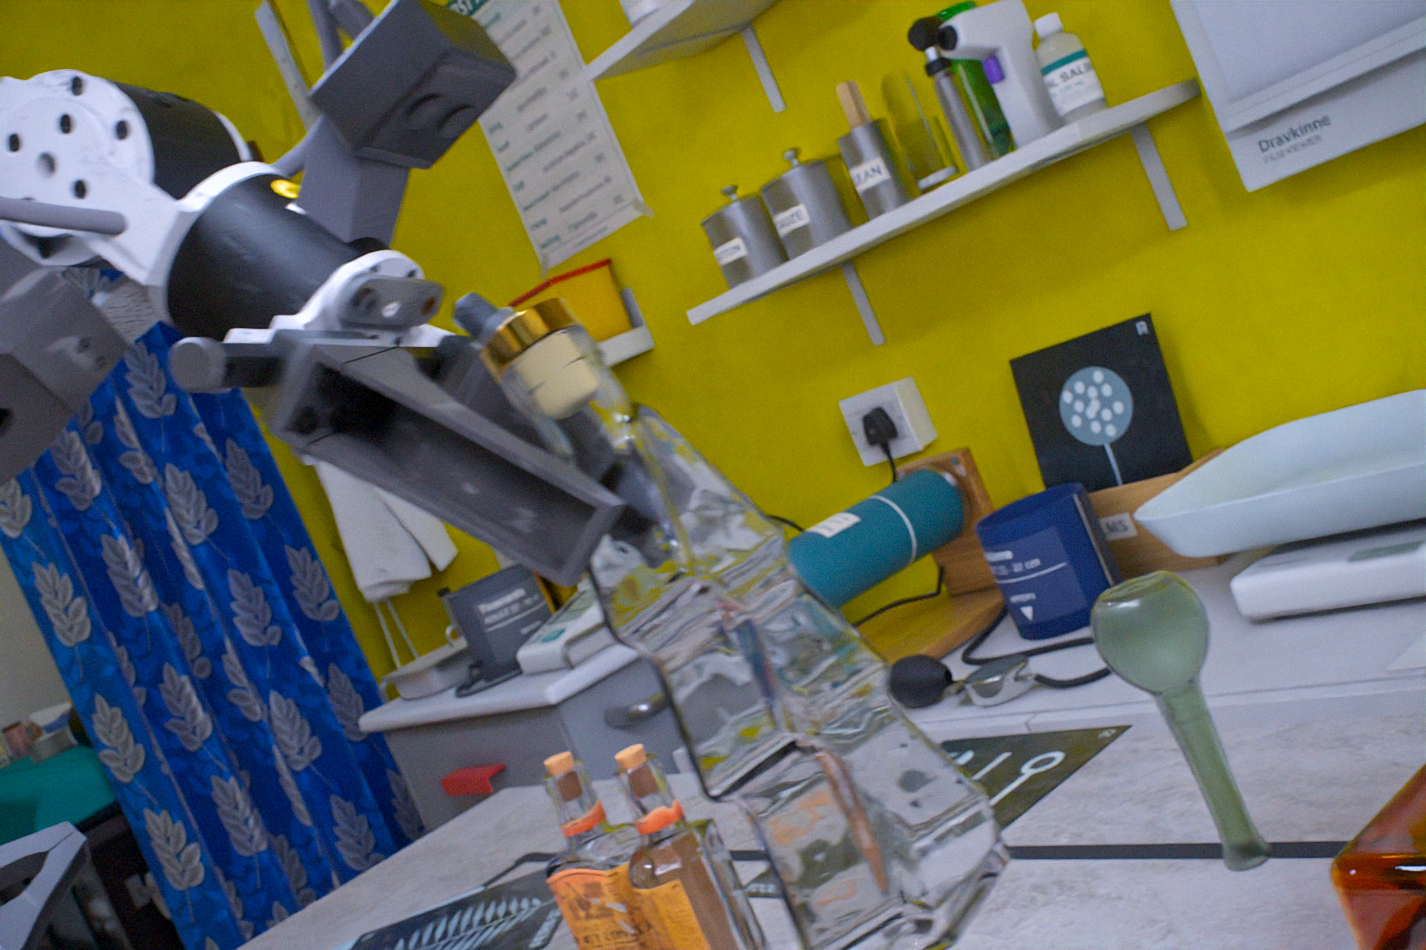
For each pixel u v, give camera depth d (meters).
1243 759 1.006
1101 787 1.063
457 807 2.180
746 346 2.145
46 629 3.014
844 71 1.842
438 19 0.430
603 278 2.271
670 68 2.059
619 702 1.913
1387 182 1.418
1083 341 1.674
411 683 2.197
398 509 2.916
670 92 2.075
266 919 3.096
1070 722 1.304
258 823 3.070
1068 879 0.940
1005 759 1.199
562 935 1.241
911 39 1.575
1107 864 0.937
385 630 3.204
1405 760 0.904
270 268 0.439
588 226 2.308
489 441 0.400
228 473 3.290
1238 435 1.626
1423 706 1.057
